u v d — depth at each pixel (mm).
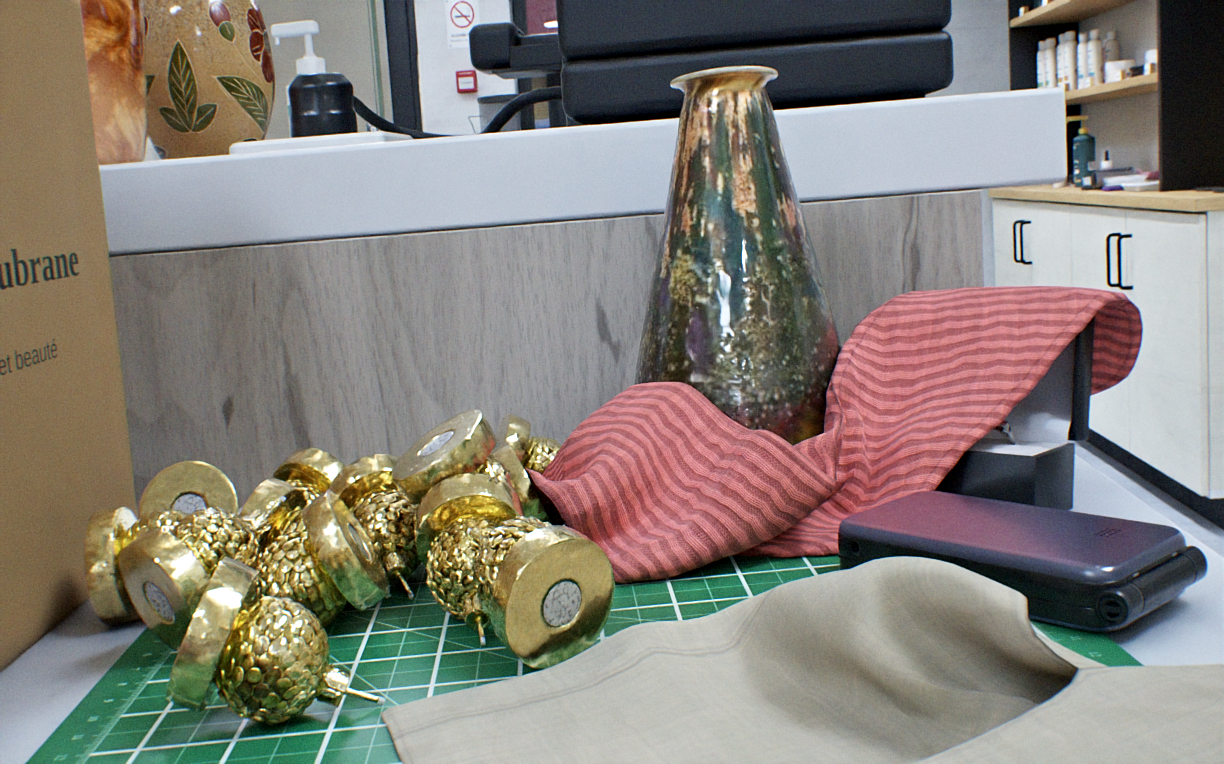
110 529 455
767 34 622
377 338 624
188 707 346
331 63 5794
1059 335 504
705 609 422
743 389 497
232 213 619
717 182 509
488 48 1386
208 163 617
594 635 388
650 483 476
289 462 509
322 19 5773
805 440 477
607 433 482
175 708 373
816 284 518
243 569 353
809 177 606
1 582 430
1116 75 3813
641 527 472
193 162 617
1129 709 250
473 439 443
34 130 479
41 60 489
